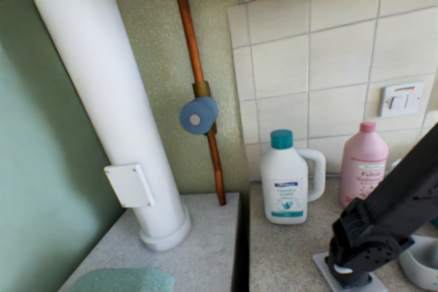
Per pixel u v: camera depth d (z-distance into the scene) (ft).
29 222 1.507
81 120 2.045
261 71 1.673
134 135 1.289
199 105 1.399
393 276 1.069
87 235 1.980
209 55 1.707
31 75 1.623
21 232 1.452
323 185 1.424
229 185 2.297
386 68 1.513
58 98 1.827
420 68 1.477
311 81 1.642
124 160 1.322
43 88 1.705
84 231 1.952
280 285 1.127
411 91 1.519
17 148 1.479
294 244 1.355
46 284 1.578
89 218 2.022
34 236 1.530
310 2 1.415
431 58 1.439
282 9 1.460
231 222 1.813
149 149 1.383
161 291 1.086
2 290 1.318
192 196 2.309
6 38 1.480
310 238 1.376
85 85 1.119
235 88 1.794
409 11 1.346
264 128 1.893
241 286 1.693
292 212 1.448
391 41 1.435
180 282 1.370
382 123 1.693
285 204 1.426
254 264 1.271
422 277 0.953
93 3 1.015
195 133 1.504
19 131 1.502
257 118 1.860
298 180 1.325
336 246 1.076
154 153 1.423
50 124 1.733
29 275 1.473
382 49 1.465
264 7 1.473
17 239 1.424
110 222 2.289
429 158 0.704
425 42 1.405
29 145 1.558
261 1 1.460
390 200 0.801
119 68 1.156
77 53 1.047
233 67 1.717
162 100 1.967
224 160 2.156
